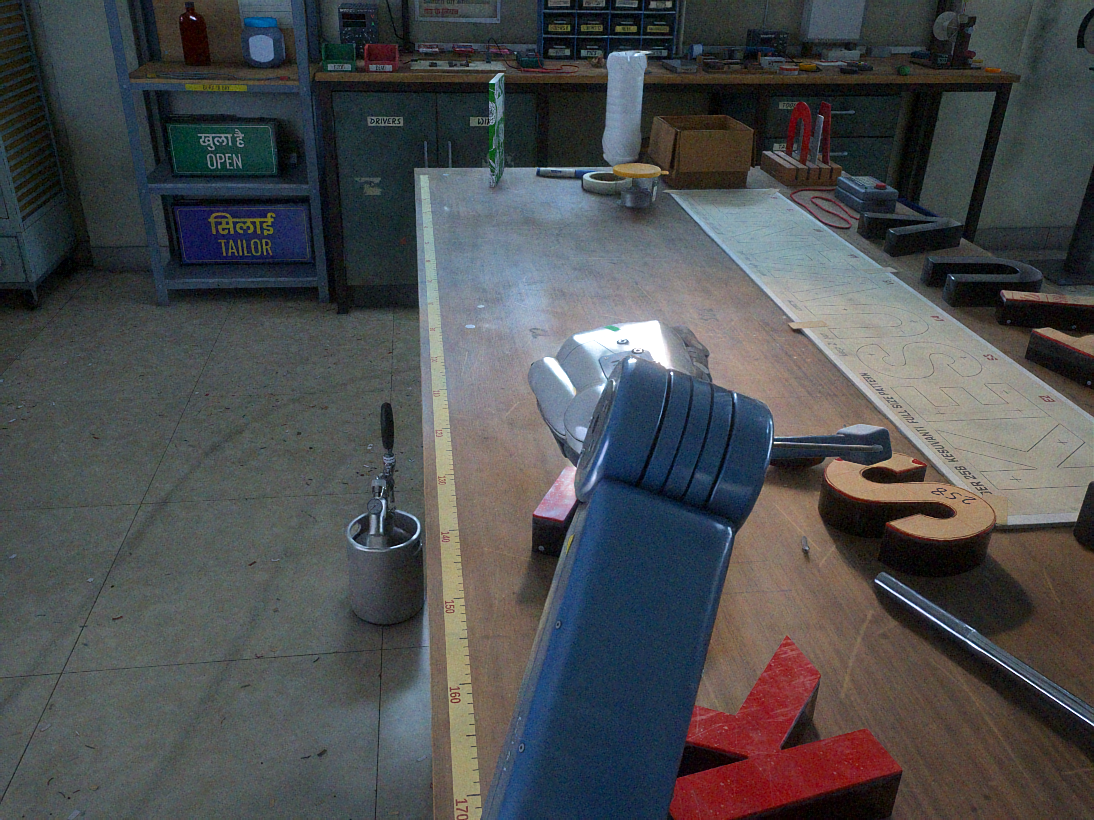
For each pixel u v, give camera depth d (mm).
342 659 1877
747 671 715
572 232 1739
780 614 776
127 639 1917
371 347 3260
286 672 1841
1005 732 669
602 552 424
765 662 725
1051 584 823
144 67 3441
